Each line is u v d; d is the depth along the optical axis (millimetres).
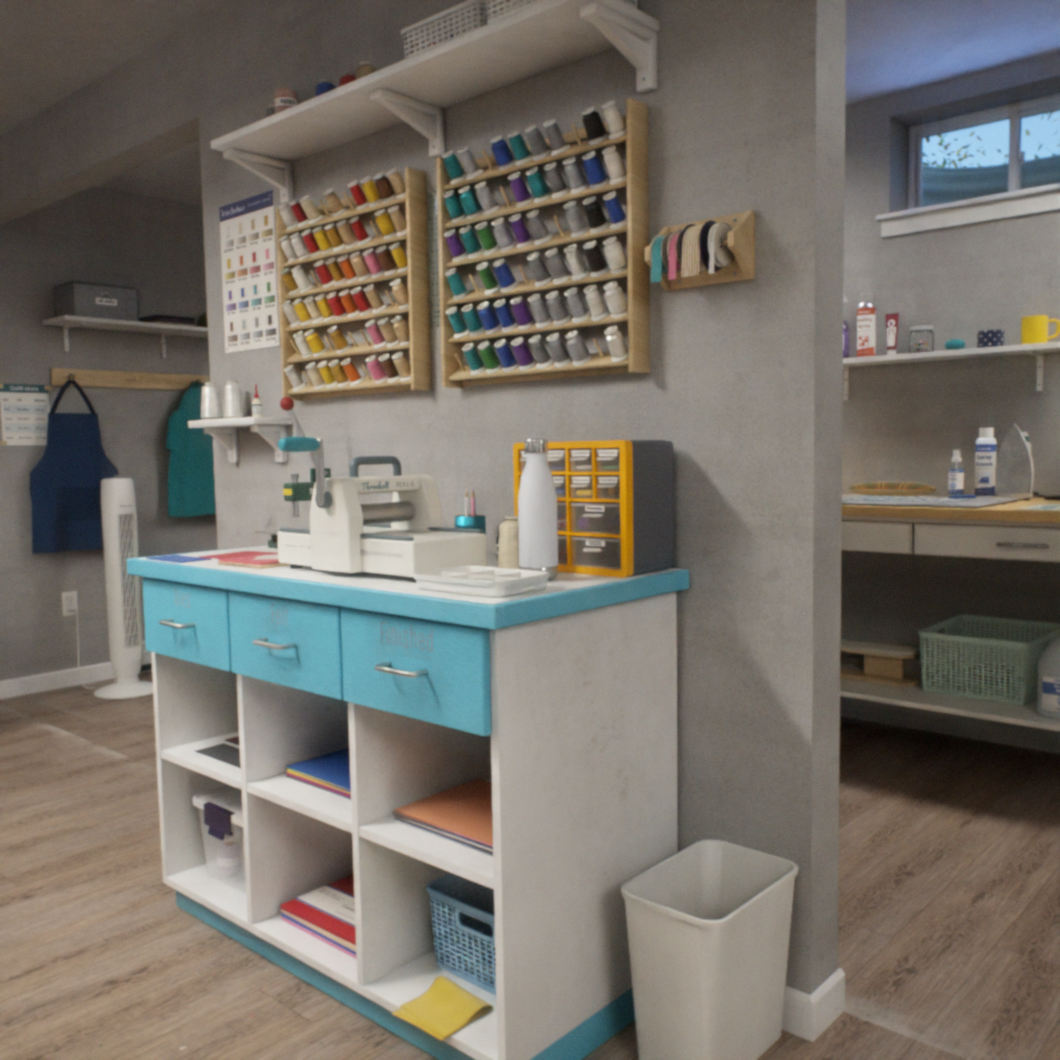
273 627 1943
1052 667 2899
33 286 4551
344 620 1787
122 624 4510
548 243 2044
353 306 2483
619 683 1808
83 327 4717
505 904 1601
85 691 4635
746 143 1779
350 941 1978
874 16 3010
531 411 2173
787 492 1776
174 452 5004
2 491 4489
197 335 5110
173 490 5011
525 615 1562
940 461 3660
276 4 2683
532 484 1758
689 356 1892
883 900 2371
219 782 2463
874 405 3811
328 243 2536
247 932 2192
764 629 1828
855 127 3780
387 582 1801
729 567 1868
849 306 3849
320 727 2231
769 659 1825
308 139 2493
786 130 1726
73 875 2595
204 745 2375
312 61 2596
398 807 1912
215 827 2269
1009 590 3532
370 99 2169
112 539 4475
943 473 3656
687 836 1978
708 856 1922
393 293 2346
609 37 1817
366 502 2582
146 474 4995
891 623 3830
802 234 1720
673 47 1865
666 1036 1689
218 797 2361
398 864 1918
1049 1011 1898
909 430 3728
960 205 3518
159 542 5062
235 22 2818
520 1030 1642
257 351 2867
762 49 1745
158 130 3147
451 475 2359
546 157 2031
